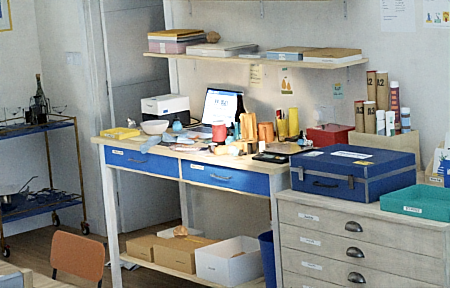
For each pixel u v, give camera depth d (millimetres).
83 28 7336
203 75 6498
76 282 6667
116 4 7387
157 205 7766
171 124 6371
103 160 6292
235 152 5457
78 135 7654
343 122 5702
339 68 5655
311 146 5385
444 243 4425
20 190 7547
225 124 5773
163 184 7778
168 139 5929
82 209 7791
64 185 7916
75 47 7480
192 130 6181
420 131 5326
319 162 4965
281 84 6003
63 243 4685
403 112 5253
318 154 5099
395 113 5297
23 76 7776
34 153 7893
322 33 5701
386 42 5386
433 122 5256
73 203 7606
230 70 6305
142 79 7576
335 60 5372
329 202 4877
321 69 5753
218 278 5785
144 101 6407
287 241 5117
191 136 6020
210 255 5803
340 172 4880
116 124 7487
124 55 7467
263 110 6154
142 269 6814
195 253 5904
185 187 6681
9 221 7300
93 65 7381
